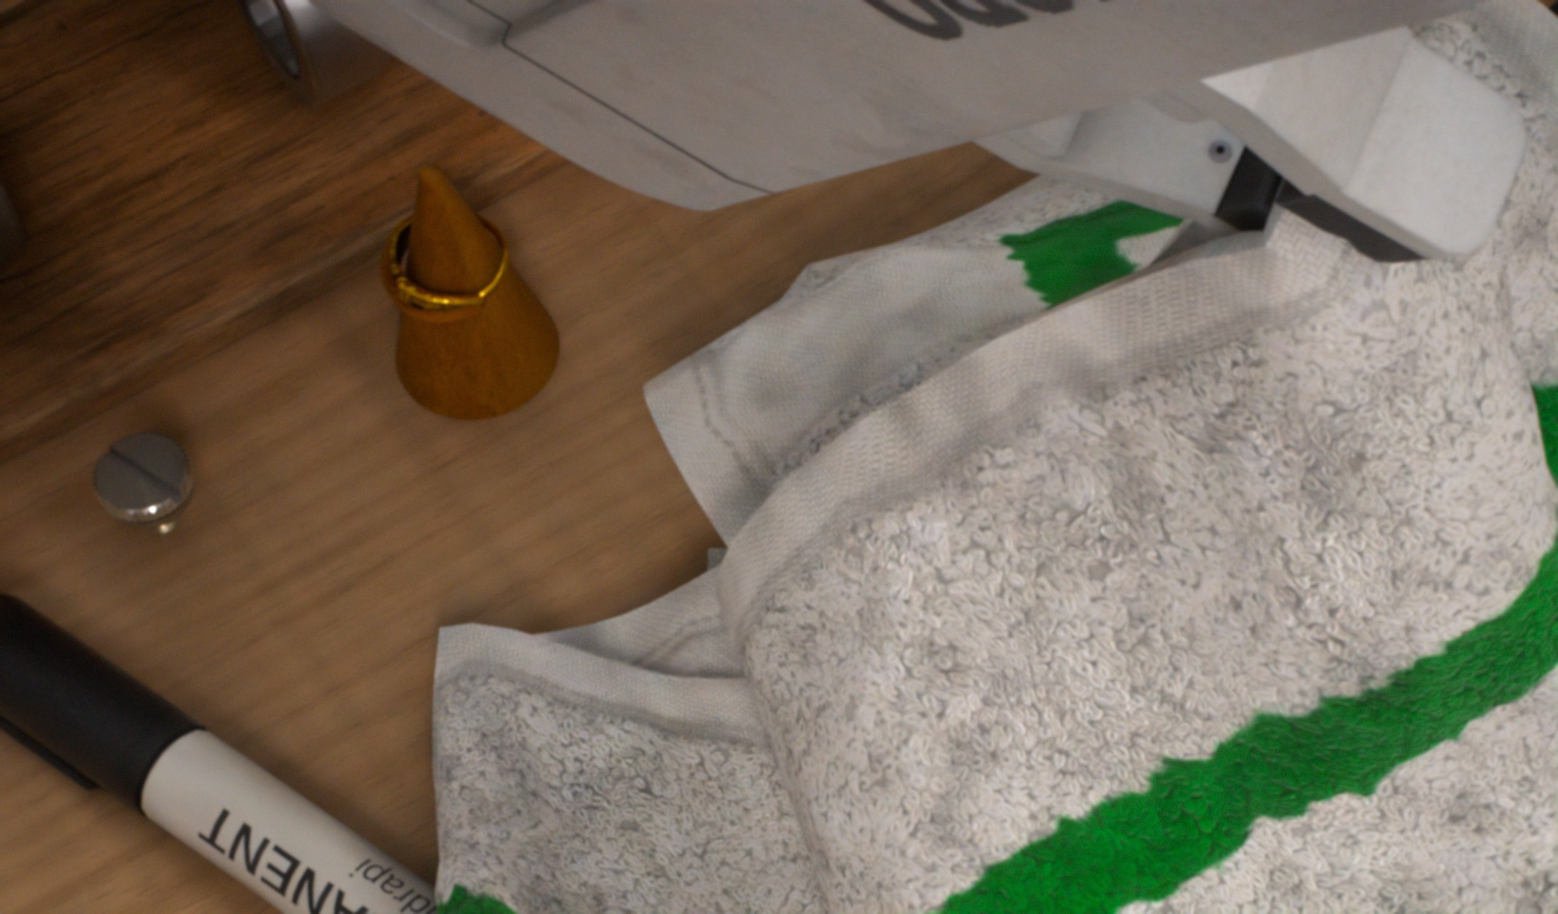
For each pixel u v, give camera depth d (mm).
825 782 468
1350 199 371
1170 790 445
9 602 578
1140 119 396
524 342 600
